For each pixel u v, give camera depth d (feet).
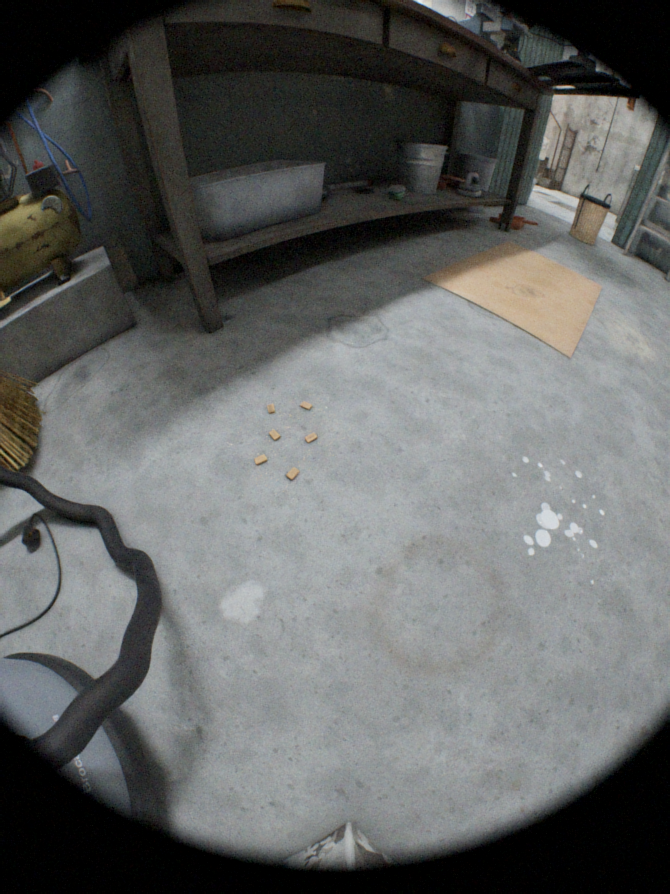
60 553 1.347
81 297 2.204
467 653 1.119
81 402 2.114
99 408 2.067
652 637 0.972
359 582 1.362
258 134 2.998
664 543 1.299
